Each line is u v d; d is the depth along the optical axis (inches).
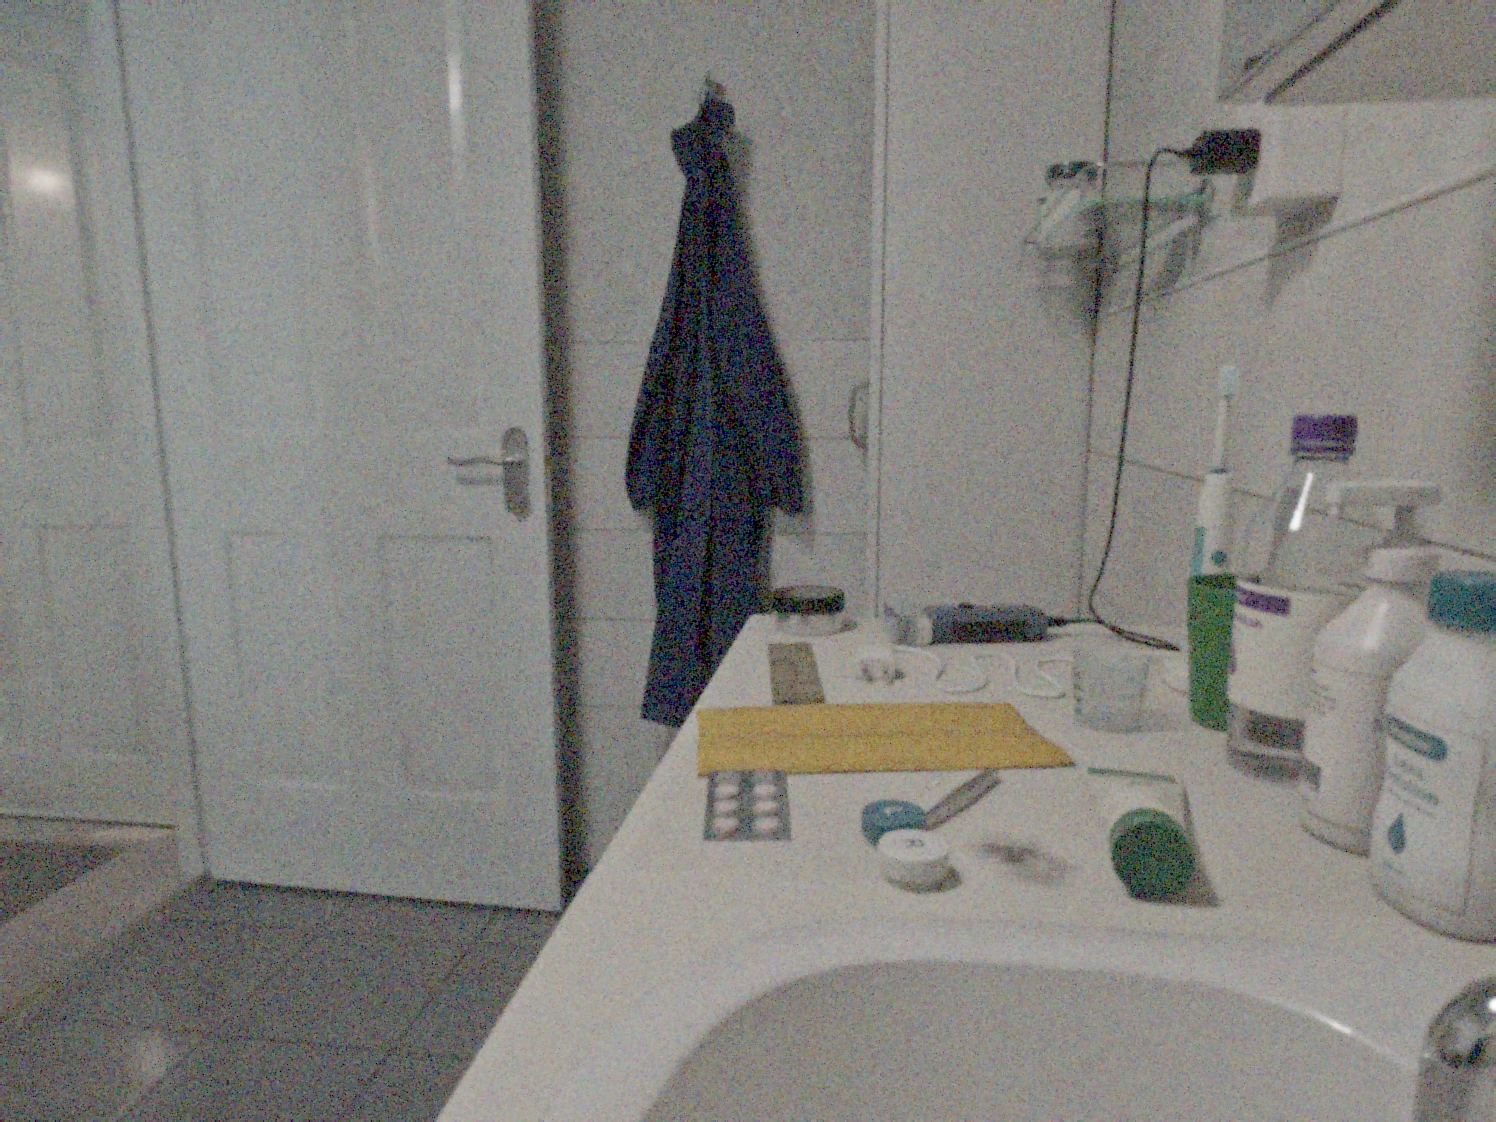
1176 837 17.22
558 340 81.57
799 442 80.13
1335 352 27.21
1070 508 60.82
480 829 81.52
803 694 29.23
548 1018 14.27
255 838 85.68
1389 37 15.01
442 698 80.20
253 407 78.87
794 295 78.42
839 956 15.06
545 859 80.90
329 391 77.38
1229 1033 14.37
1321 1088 13.60
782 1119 14.52
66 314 90.67
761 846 19.71
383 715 81.36
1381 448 24.58
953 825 20.64
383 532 78.58
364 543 79.04
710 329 72.91
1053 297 58.90
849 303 77.91
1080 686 26.47
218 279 77.68
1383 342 24.59
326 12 72.37
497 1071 13.15
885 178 65.05
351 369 76.73
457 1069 63.06
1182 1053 14.62
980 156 58.18
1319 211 28.85
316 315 76.50
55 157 88.24
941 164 58.56
